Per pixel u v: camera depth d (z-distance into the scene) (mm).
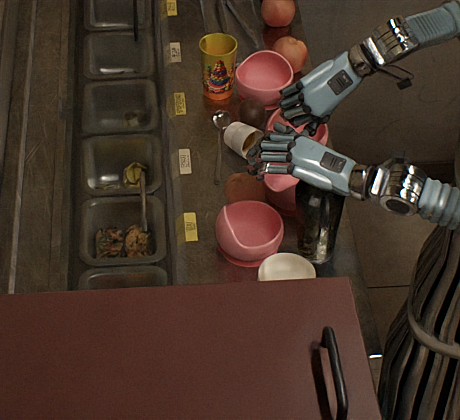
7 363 1081
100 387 1056
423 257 2139
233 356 1079
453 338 2053
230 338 1096
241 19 2518
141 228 2125
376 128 3190
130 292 1146
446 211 1779
